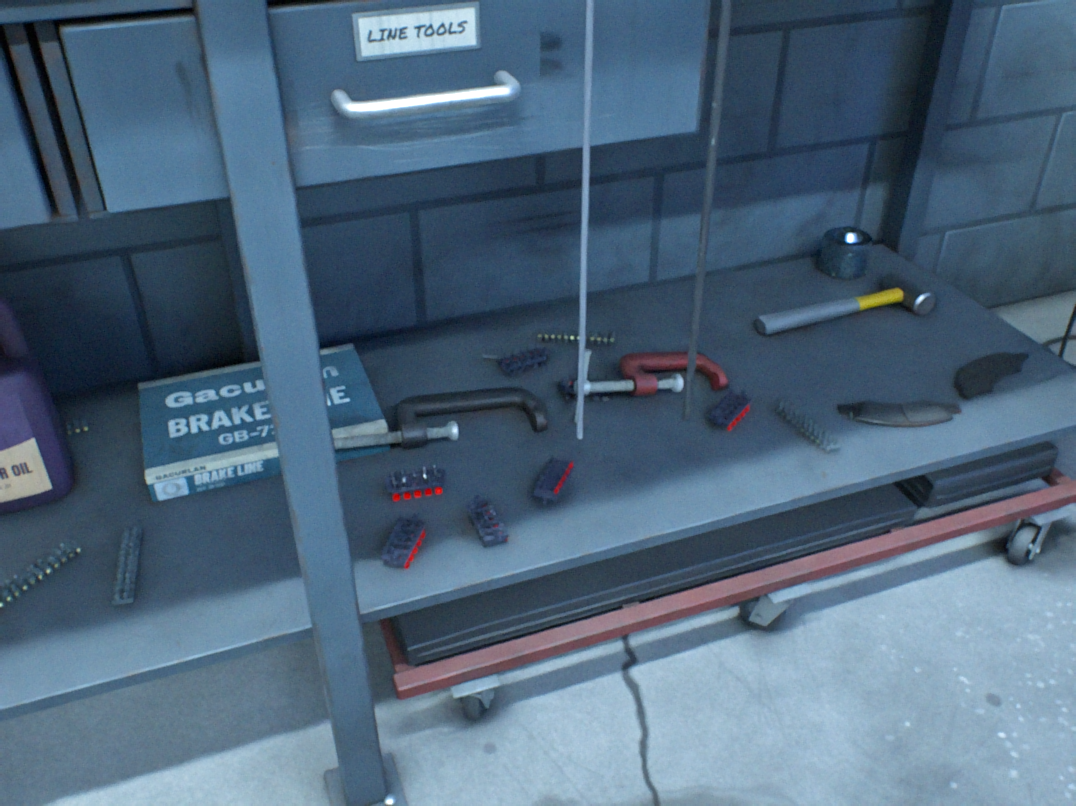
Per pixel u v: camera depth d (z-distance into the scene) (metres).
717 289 1.663
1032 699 1.241
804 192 1.721
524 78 0.738
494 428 1.344
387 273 1.525
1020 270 2.017
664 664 1.290
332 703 1.009
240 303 1.388
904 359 1.480
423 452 1.301
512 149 0.766
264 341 0.766
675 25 0.758
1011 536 1.428
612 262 1.660
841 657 1.298
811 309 1.551
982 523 1.351
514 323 1.575
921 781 1.147
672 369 1.439
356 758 1.068
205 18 0.630
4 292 1.340
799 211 1.739
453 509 1.208
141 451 1.307
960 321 1.571
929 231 1.874
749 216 1.707
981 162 1.825
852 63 1.614
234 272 1.360
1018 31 1.695
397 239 1.501
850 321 1.573
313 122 0.702
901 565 1.436
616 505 1.212
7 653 1.027
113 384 1.467
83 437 1.333
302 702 1.244
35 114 0.657
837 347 1.509
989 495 1.563
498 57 0.723
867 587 1.401
